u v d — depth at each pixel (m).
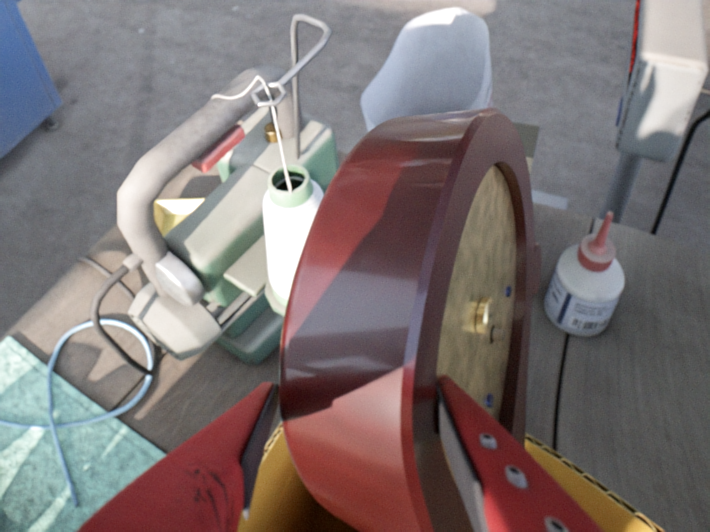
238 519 0.090
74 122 2.326
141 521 0.077
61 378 0.549
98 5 3.069
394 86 1.087
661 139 0.630
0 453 0.480
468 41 1.133
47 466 0.462
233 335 0.510
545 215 0.558
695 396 0.398
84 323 0.611
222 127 0.458
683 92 0.583
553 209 0.560
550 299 0.452
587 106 1.637
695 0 0.644
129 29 2.800
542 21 2.050
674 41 0.598
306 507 0.339
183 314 0.463
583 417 0.397
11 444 0.487
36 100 2.194
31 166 2.163
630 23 1.864
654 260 0.474
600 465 0.377
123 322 0.607
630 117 0.647
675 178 0.763
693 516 0.360
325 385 0.120
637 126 0.645
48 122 2.318
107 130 2.239
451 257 0.128
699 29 0.603
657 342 0.424
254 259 0.469
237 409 0.123
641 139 0.649
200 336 0.460
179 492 0.085
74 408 0.514
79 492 0.437
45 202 1.987
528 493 0.083
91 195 1.969
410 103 1.197
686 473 0.372
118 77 2.506
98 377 0.548
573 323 0.432
